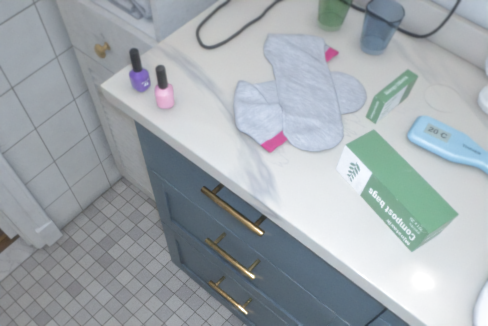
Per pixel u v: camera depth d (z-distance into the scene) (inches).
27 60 40.03
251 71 27.17
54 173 53.26
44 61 41.54
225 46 28.16
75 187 58.23
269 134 24.91
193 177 30.95
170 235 46.58
